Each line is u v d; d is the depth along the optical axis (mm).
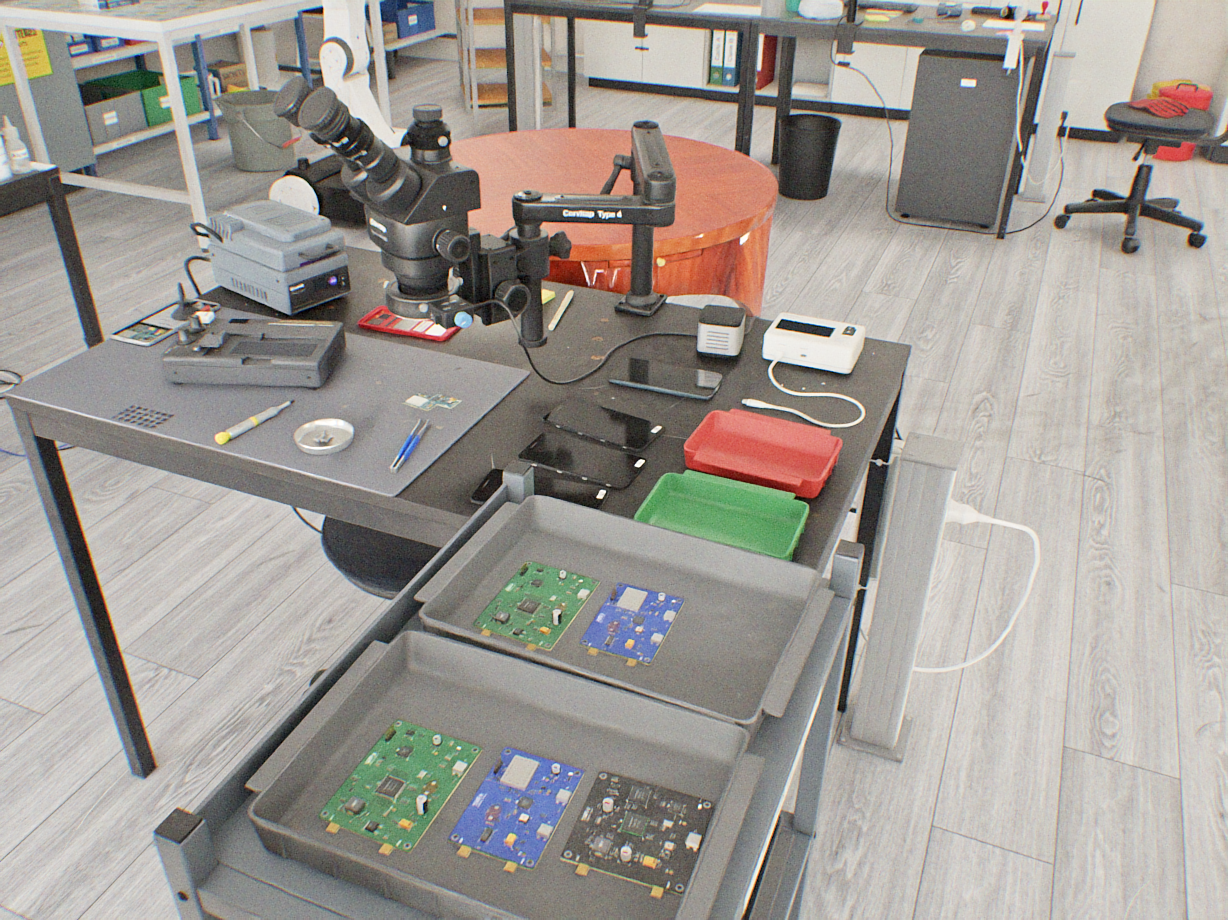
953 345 3311
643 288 1661
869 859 1674
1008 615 2192
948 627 2157
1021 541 2417
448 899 593
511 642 819
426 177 1193
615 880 638
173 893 646
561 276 1905
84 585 1576
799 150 4420
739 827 635
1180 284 3770
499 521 905
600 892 630
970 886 1634
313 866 640
